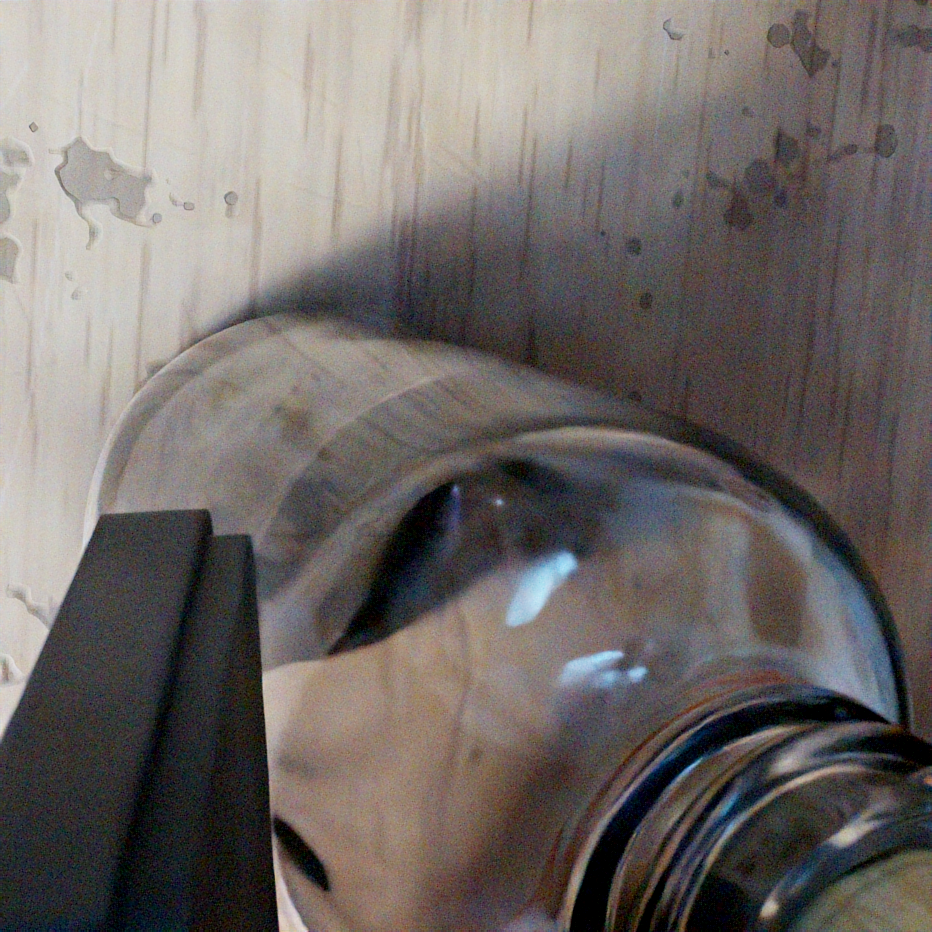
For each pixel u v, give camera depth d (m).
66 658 0.062
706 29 0.160
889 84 0.169
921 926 0.062
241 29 0.143
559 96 0.155
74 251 0.141
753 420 0.170
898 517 0.179
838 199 0.169
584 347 0.161
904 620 0.182
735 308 0.167
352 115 0.148
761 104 0.163
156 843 0.051
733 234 0.165
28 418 0.143
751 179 0.165
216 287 0.147
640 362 0.164
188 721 0.060
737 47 0.161
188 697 0.062
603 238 0.160
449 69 0.151
